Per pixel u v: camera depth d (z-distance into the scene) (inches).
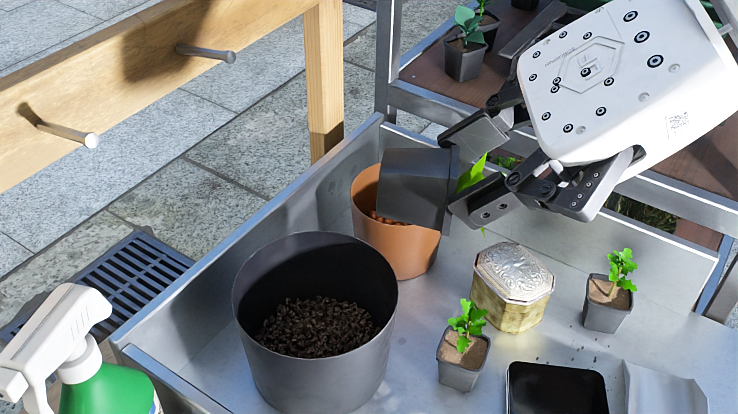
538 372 26.77
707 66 12.74
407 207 16.78
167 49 21.33
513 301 27.91
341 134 35.01
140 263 78.06
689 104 13.05
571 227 31.12
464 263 32.60
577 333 29.53
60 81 18.46
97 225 82.86
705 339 29.37
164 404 24.42
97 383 18.68
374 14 126.56
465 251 33.21
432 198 16.46
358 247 27.42
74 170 90.68
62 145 19.37
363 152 34.32
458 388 27.12
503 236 34.04
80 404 18.58
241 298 26.33
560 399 25.87
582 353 28.74
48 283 75.77
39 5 127.60
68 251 79.52
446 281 31.72
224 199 86.70
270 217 29.09
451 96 35.23
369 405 26.74
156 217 84.07
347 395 25.18
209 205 85.74
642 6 14.44
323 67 31.05
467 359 26.52
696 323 30.03
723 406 26.90
